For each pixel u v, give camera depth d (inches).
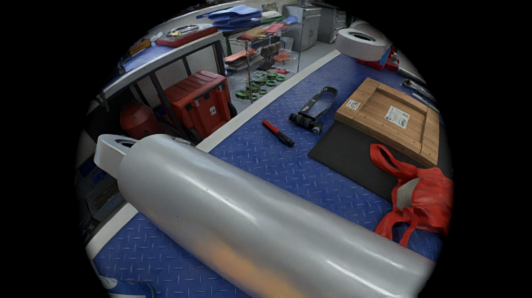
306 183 15.25
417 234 12.26
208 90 52.94
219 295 10.79
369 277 5.81
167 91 55.28
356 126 18.40
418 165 15.78
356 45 16.12
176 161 9.16
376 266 6.03
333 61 29.19
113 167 10.52
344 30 17.84
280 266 6.44
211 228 7.41
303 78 25.25
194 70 79.84
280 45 71.05
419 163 15.91
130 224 13.59
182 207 7.95
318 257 6.33
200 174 8.63
